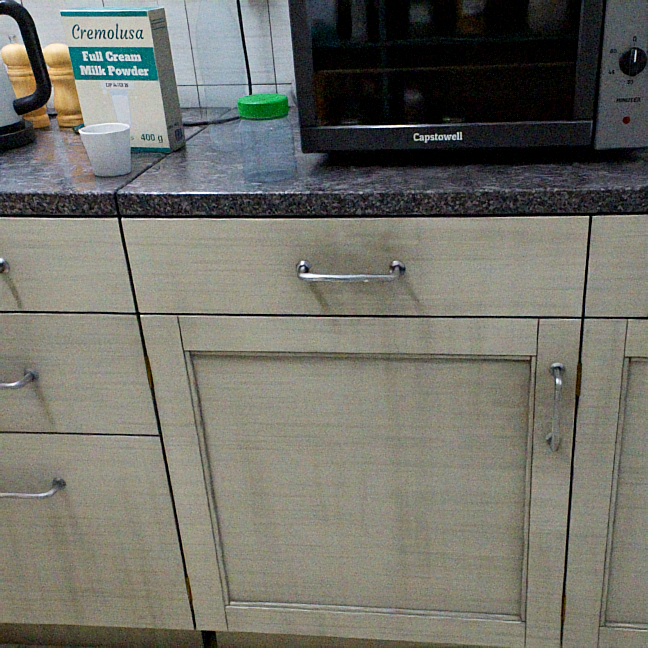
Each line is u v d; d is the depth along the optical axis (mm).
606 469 1232
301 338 1194
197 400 1267
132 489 1353
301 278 1112
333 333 1185
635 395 1181
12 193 1148
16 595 1487
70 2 1581
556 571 1326
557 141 1136
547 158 1188
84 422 1305
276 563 1399
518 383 1194
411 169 1172
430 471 1280
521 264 1106
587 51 1083
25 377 1260
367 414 1247
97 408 1290
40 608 1495
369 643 1511
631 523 1278
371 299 1154
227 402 1267
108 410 1289
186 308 1194
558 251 1092
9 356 1266
